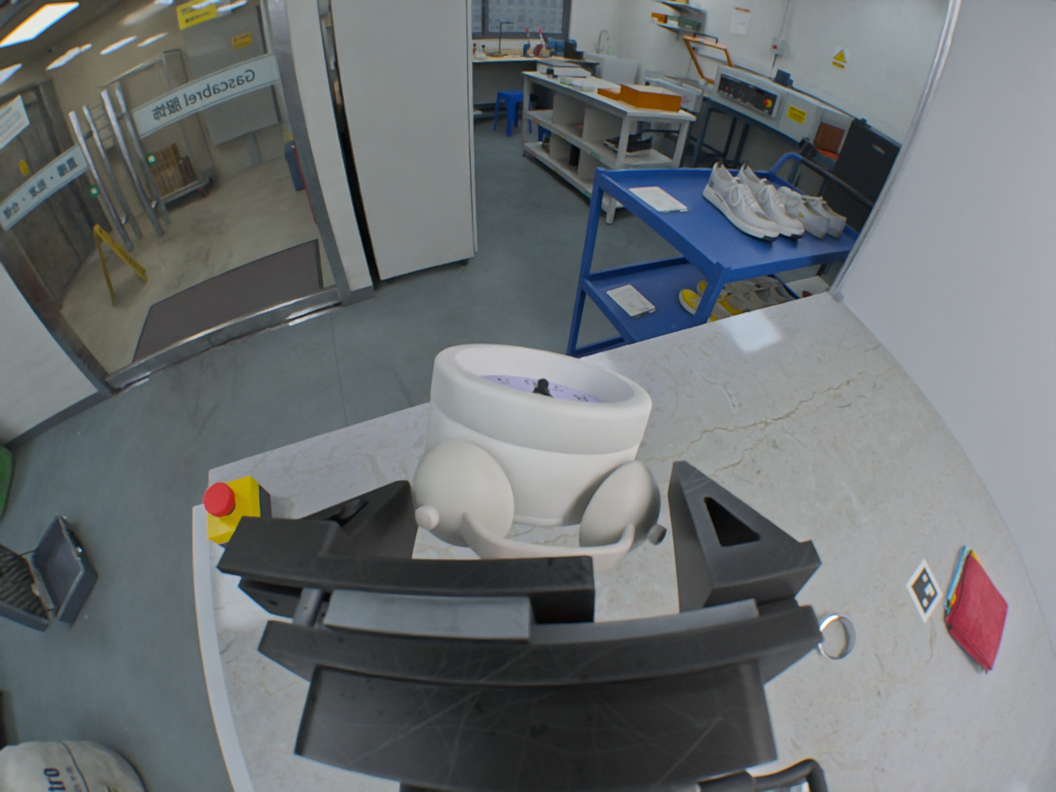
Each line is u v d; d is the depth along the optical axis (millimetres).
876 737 247
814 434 526
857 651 326
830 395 575
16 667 546
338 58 1074
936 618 325
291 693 309
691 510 102
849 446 513
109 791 368
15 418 1153
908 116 1520
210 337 1705
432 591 67
